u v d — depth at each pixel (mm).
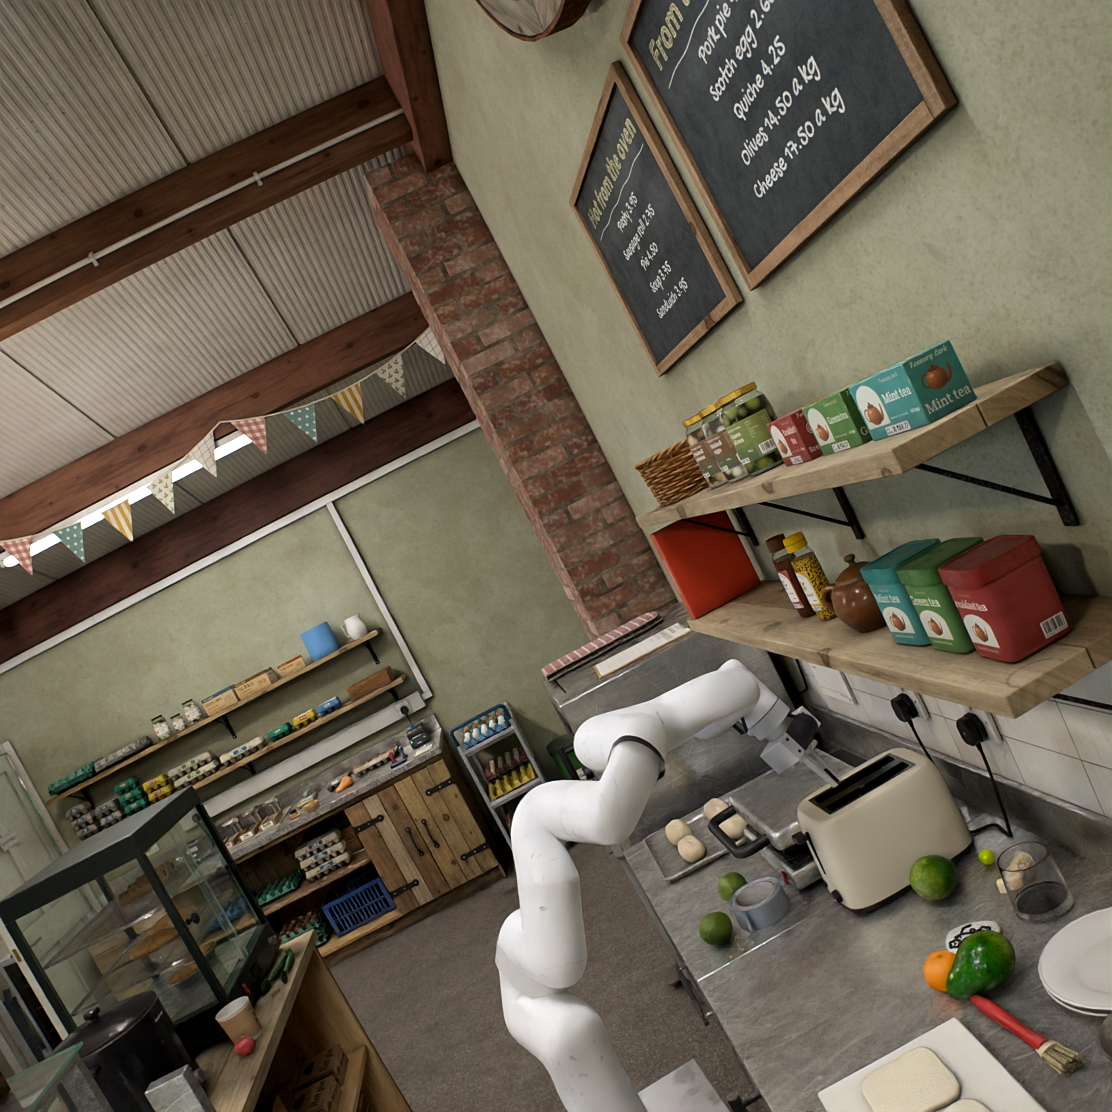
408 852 5261
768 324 1620
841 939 1528
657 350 2251
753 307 1643
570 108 1999
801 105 1165
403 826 5255
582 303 2734
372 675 5772
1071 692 1239
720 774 2480
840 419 1170
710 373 2017
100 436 4410
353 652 5806
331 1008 3036
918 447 947
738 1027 1435
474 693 5890
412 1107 3371
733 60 1261
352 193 3747
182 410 4531
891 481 1474
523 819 1243
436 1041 3797
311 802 5251
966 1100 1030
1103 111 758
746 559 2326
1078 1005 1075
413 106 3074
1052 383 963
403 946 5056
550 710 5943
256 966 2712
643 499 3262
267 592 5745
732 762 2484
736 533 2280
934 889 1456
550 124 2181
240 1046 2239
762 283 1561
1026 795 1488
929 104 930
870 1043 1247
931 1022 1225
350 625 5616
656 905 2003
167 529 5607
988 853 1507
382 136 3237
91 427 4304
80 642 5623
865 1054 1230
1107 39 718
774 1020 1406
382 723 5756
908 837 1553
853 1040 1270
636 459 3067
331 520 5783
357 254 4146
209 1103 1934
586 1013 1169
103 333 3745
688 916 1881
